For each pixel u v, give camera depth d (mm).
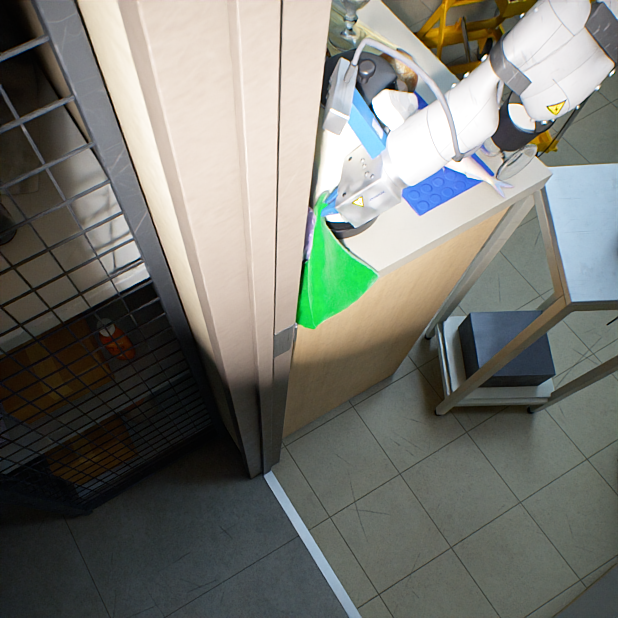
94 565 1555
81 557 1564
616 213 958
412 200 820
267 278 481
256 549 1549
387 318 1090
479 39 2040
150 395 1458
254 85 278
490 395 1515
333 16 952
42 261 724
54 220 746
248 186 350
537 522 1535
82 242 731
